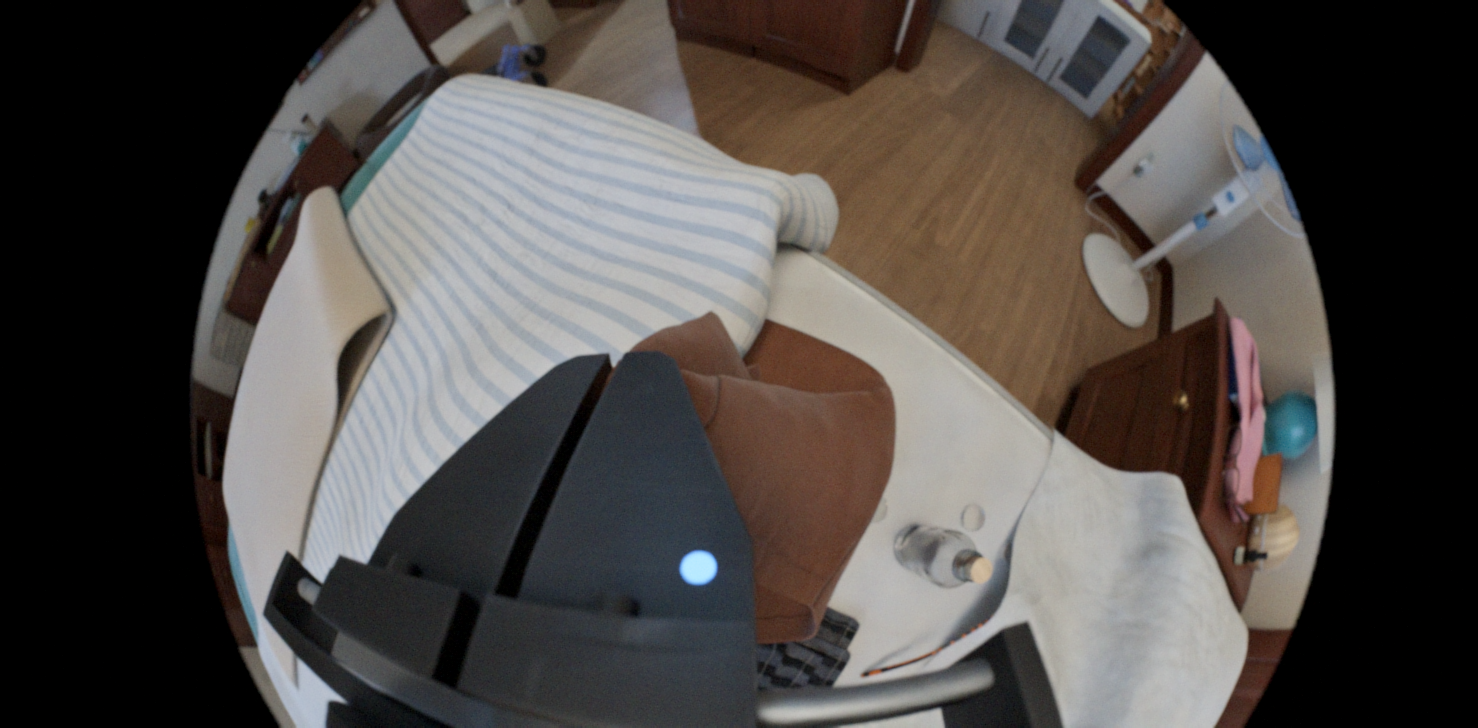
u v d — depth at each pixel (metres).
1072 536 0.273
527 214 0.303
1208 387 0.350
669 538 0.052
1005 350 0.889
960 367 0.312
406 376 0.273
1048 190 1.020
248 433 0.229
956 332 0.894
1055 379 0.877
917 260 0.932
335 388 0.238
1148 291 0.959
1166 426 0.434
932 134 1.043
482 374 0.224
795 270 0.316
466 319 0.279
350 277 0.246
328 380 0.241
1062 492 0.280
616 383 0.083
